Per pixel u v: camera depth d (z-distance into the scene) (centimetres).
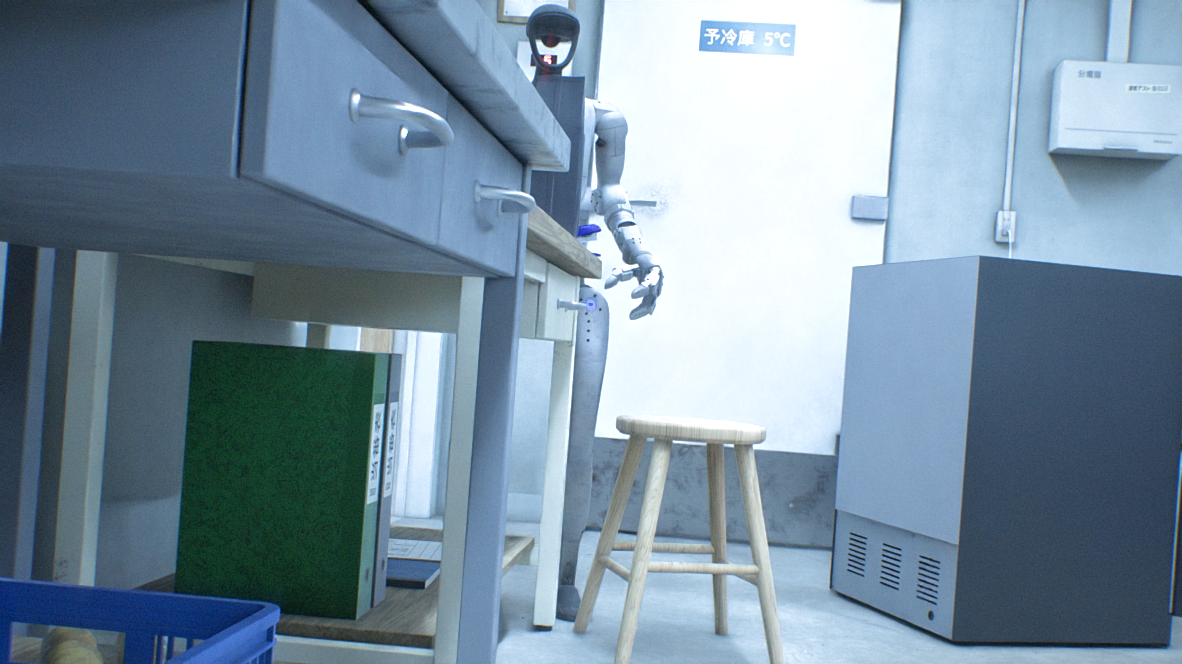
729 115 422.9
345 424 179.4
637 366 424.9
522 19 436.4
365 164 86.4
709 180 423.3
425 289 229.0
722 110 423.1
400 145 94.6
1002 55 422.9
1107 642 293.4
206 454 181.1
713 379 422.7
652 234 424.8
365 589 182.7
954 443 287.2
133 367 203.7
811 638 281.4
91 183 76.4
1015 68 421.4
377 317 229.7
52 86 69.2
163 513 218.9
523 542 261.3
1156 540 296.4
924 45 425.1
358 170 84.9
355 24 81.9
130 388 203.2
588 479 289.4
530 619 280.1
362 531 179.1
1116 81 407.4
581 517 289.7
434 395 426.6
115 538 201.8
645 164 425.2
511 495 436.2
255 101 68.4
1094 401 291.3
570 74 430.6
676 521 423.3
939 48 424.7
